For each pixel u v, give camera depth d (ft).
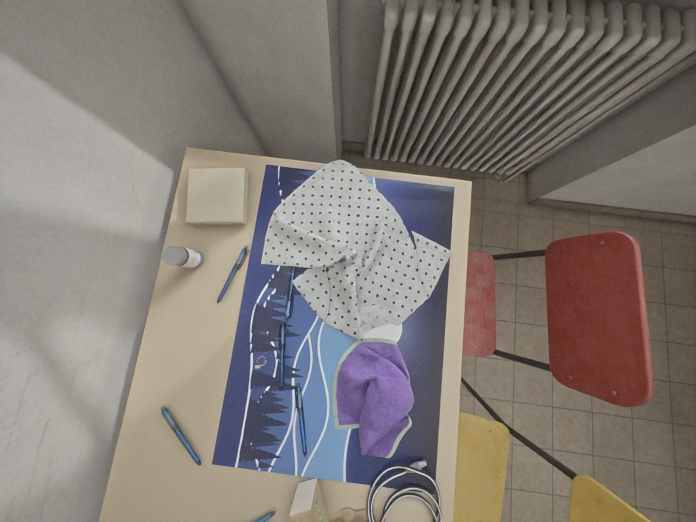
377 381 1.478
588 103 2.434
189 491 1.537
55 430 1.328
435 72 2.438
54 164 1.178
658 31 1.824
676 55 1.907
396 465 1.530
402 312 1.680
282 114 2.850
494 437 2.482
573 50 2.010
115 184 1.482
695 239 4.309
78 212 1.304
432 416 1.598
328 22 1.828
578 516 1.841
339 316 1.659
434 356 1.649
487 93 2.468
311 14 1.761
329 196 1.791
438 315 1.686
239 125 2.855
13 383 1.131
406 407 1.475
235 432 1.578
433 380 1.628
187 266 1.617
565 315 1.952
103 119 1.372
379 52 2.618
